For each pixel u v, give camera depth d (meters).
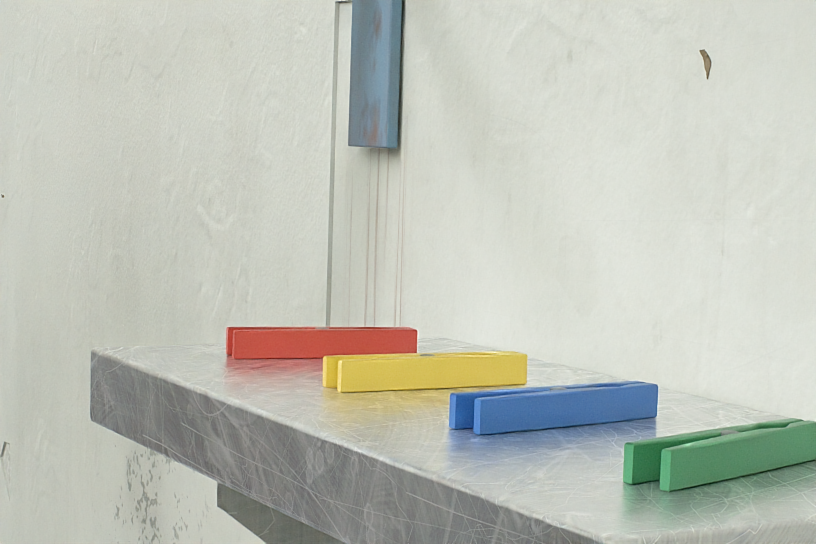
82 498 1.250
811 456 0.518
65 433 1.280
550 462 0.507
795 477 0.493
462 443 0.533
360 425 0.560
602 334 0.700
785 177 0.604
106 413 0.713
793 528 0.438
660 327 0.667
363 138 0.859
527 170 0.745
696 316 0.648
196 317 1.060
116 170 1.178
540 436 0.549
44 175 1.314
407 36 0.836
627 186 0.684
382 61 0.841
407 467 0.498
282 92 0.952
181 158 1.078
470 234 0.786
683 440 0.488
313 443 0.549
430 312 0.817
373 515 0.515
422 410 0.593
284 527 0.686
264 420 0.580
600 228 0.700
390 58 0.835
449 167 0.800
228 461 0.606
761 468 0.498
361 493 0.522
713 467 0.482
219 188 1.028
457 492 0.474
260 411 0.584
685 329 0.654
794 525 0.439
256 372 0.671
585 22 0.706
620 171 0.687
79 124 1.243
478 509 0.464
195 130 1.058
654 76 0.667
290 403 0.599
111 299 1.190
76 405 1.257
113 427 0.706
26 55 1.352
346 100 0.891
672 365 0.661
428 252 0.818
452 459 0.507
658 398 0.635
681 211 0.655
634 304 0.681
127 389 0.691
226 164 1.018
